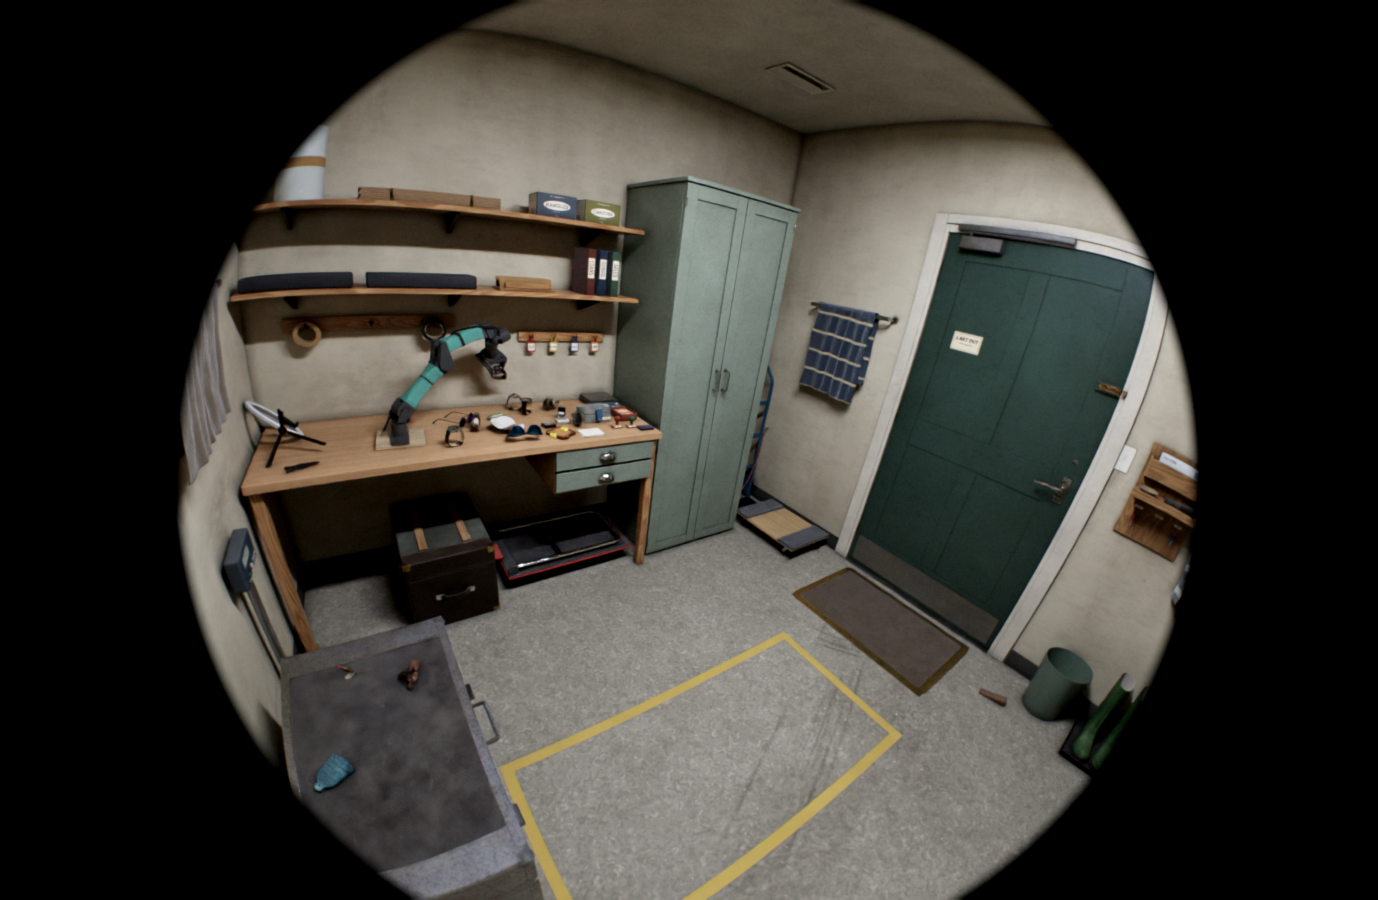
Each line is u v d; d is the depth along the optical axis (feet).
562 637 6.698
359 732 2.967
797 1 3.865
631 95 6.585
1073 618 6.213
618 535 8.482
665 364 7.209
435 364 5.802
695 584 8.258
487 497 8.271
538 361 7.739
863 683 6.570
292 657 3.394
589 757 5.044
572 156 6.556
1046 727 5.930
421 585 6.032
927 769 5.294
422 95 5.039
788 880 4.012
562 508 9.366
